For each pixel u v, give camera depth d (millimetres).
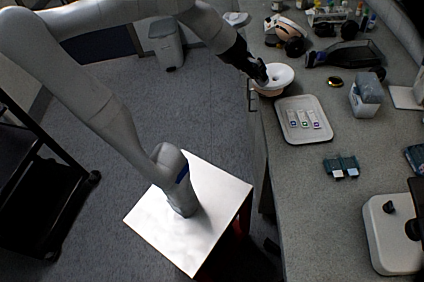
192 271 722
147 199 898
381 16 878
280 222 563
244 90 1711
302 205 571
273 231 1379
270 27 952
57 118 2490
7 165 1269
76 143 2201
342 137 642
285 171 631
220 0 2141
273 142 689
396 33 801
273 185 625
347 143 628
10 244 1243
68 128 2351
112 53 2959
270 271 1266
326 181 588
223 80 2194
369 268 457
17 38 363
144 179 1800
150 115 2169
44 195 1698
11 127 1462
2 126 1498
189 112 2073
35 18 370
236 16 543
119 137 498
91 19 431
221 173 884
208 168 909
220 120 1940
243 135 1805
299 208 569
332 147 634
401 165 554
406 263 397
